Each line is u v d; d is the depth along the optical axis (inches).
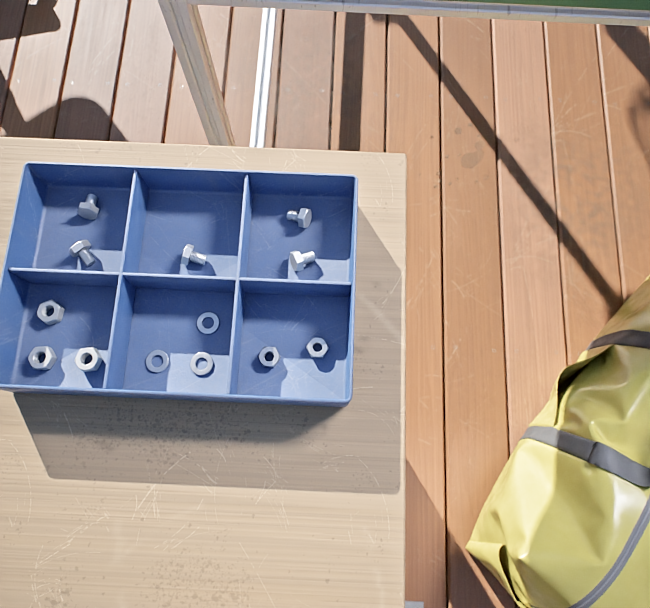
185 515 17.99
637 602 34.27
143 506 18.06
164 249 20.17
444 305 52.67
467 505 47.86
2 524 17.91
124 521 17.94
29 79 58.70
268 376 18.99
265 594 17.40
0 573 17.54
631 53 59.67
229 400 18.09
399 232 20.52
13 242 18.69
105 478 18.28
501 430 49.48
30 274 18.72
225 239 20.27
